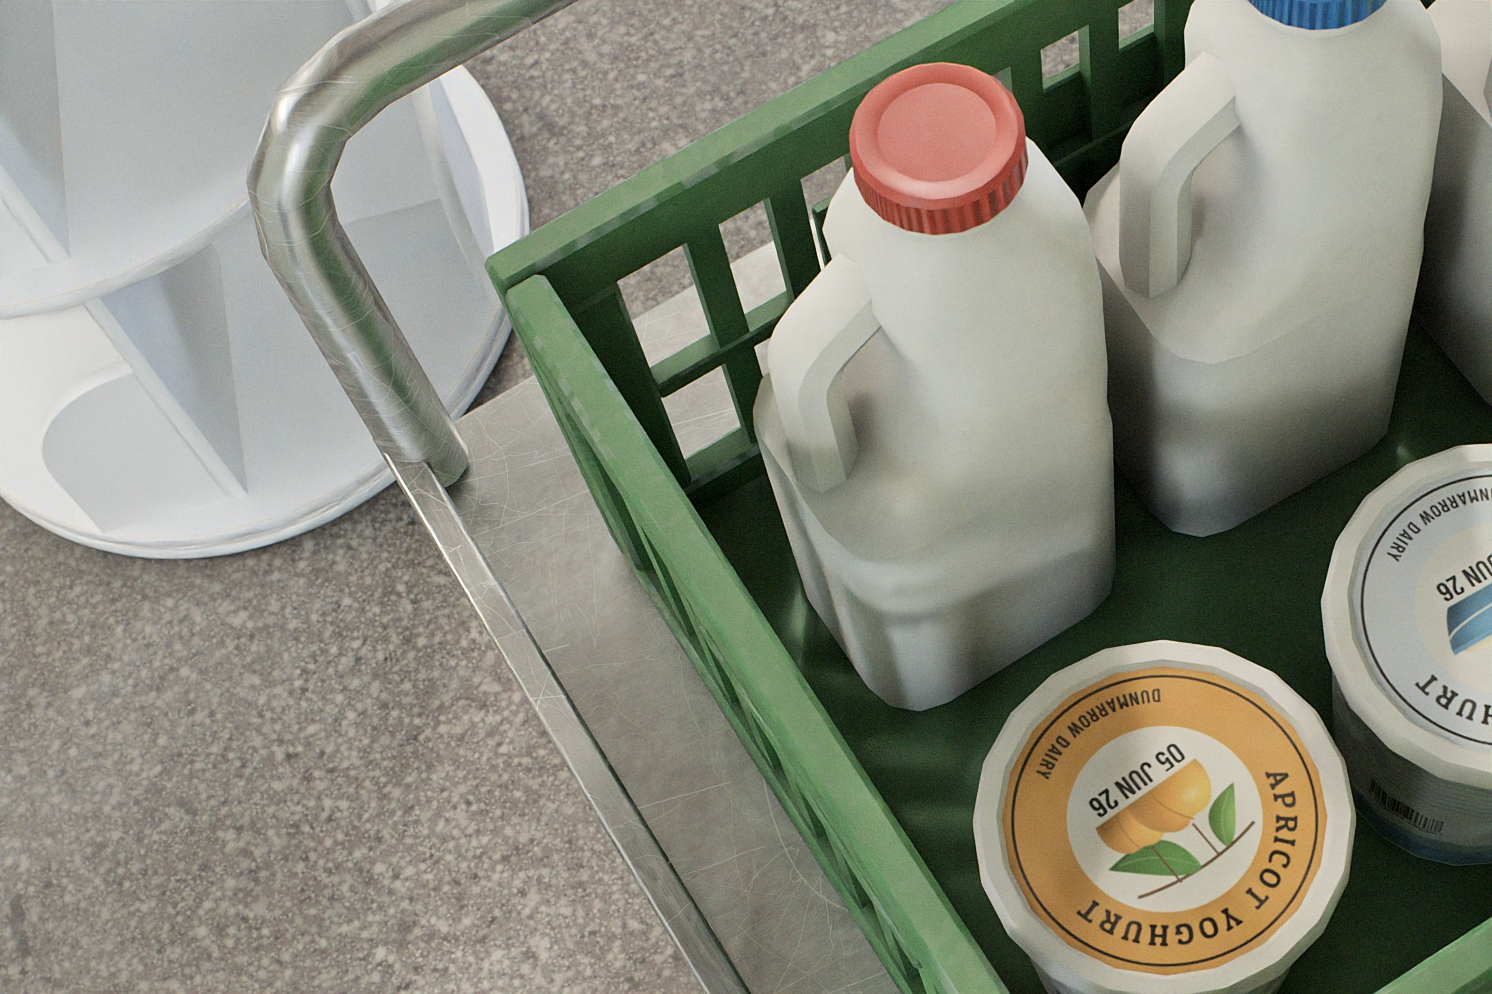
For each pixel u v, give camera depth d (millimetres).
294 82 649
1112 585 755
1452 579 640
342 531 1628
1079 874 617
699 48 1740
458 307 1639
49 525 1614
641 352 667
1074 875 616
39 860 1561
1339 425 725
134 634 1607
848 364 621
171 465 1537
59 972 1540
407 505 1634
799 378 578
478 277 1610
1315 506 763
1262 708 629
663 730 749
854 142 534
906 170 532
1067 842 619
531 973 1541
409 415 740
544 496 772
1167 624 751
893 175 530
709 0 1752
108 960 1542
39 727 1588
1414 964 721
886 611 661
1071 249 569
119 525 1588
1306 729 626
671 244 629
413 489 753
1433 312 756
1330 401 705
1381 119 590
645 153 1714
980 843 618
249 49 1342
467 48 660
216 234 1315
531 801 1574
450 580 1618
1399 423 771
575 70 1735
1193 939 612
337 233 684
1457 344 755
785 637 749
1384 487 646
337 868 1560
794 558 757
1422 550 642
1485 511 646
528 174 1709
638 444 589
